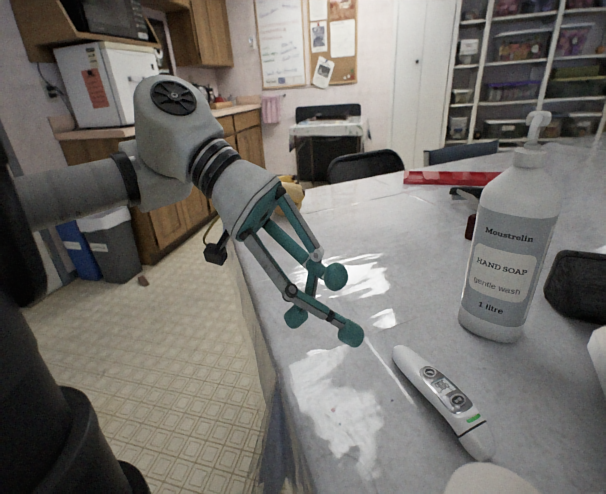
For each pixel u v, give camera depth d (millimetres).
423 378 358
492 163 1291
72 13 1833
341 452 322
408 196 1003
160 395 1325
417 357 389
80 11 1817
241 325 1688
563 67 2868
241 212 308
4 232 179
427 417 348
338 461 314
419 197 987
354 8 3241
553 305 496
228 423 1191
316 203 1005
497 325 421
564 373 385
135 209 2169
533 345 428
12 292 205
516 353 418
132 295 2022
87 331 1733
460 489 202
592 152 1335
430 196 988
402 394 376
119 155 344
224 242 364
